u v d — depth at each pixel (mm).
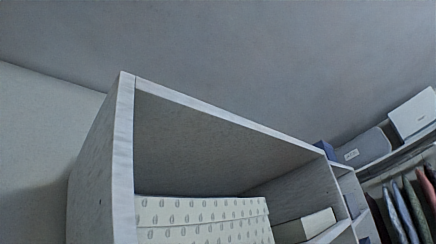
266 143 418
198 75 672
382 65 814
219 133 340
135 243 132
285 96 879
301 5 507
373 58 758
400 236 845
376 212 1200
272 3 492
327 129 1322
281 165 587
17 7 317
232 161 465
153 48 543
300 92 876
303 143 508
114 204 137
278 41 610
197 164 437
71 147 474
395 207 1024
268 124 1067
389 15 559
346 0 502
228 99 817
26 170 360
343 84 889
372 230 927
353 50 697
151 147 334
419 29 629
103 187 161
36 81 471
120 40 493
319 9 524
